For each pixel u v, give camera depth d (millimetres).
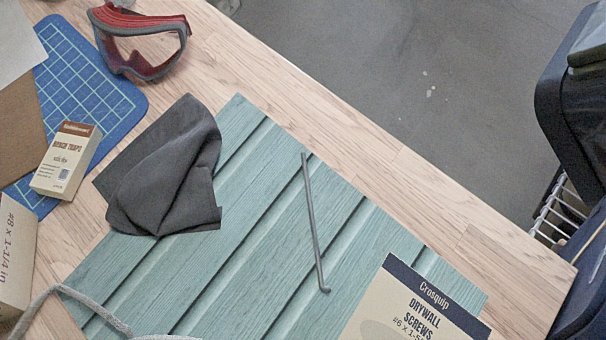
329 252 498
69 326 497
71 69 678
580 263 485
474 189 1491
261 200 538
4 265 487
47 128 630
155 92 640
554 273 460
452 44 1784
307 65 1827
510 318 445
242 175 557
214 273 503
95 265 526
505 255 474
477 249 481
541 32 1756
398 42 1823
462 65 1731
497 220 493
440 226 497
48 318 505
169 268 513
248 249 511
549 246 1262
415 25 1854
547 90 724
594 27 687
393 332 391
